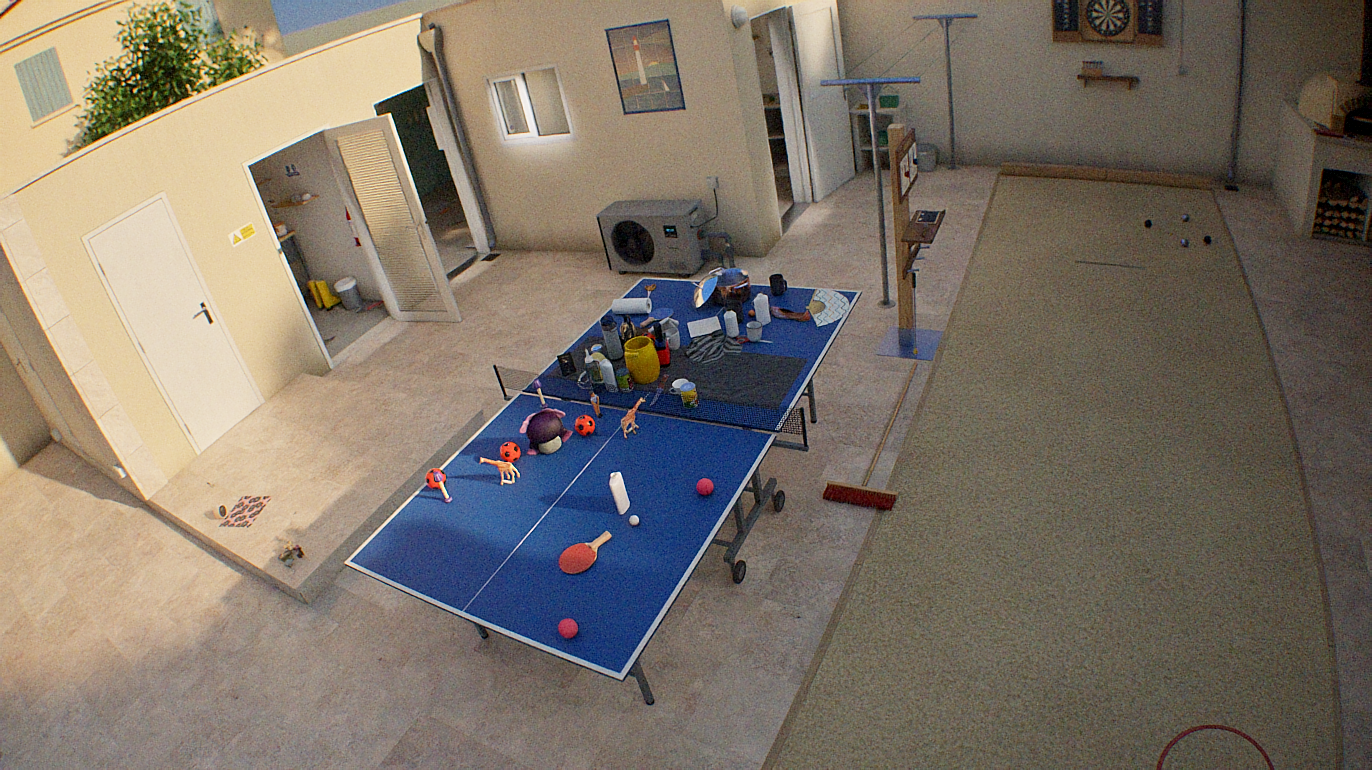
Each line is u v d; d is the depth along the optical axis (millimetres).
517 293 7105
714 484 3062
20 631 4095
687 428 3425
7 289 4488
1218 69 5855
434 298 7472
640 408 3610
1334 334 4069
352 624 3778
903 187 4239
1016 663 2846
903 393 4538
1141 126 6618
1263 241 5307
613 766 2844
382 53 6495
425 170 11286
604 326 3939
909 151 4308
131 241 4684
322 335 7333
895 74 7658
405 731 3136
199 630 3900
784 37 6687
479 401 5519
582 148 6917
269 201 7827
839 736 2768
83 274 4380
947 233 6430
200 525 4578
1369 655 2256
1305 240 5192
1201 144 6368
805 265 6385
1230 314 4541
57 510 5469
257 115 5475
